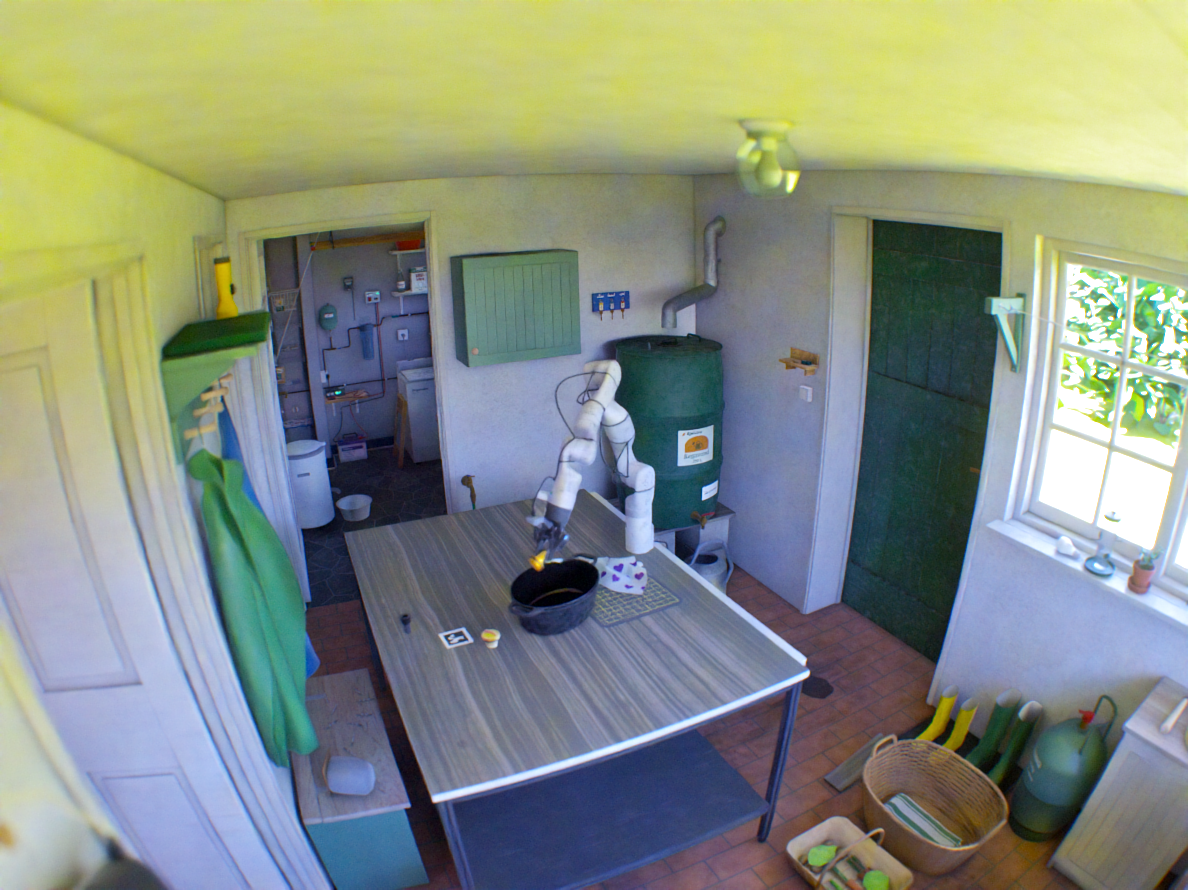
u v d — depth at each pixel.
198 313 1.872
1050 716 2.003
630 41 0.671
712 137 1.696
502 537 2.670
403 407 5.533
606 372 2.202
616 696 1.747
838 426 3.158
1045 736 1.784
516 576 2.380
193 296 1.789
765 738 2.572
